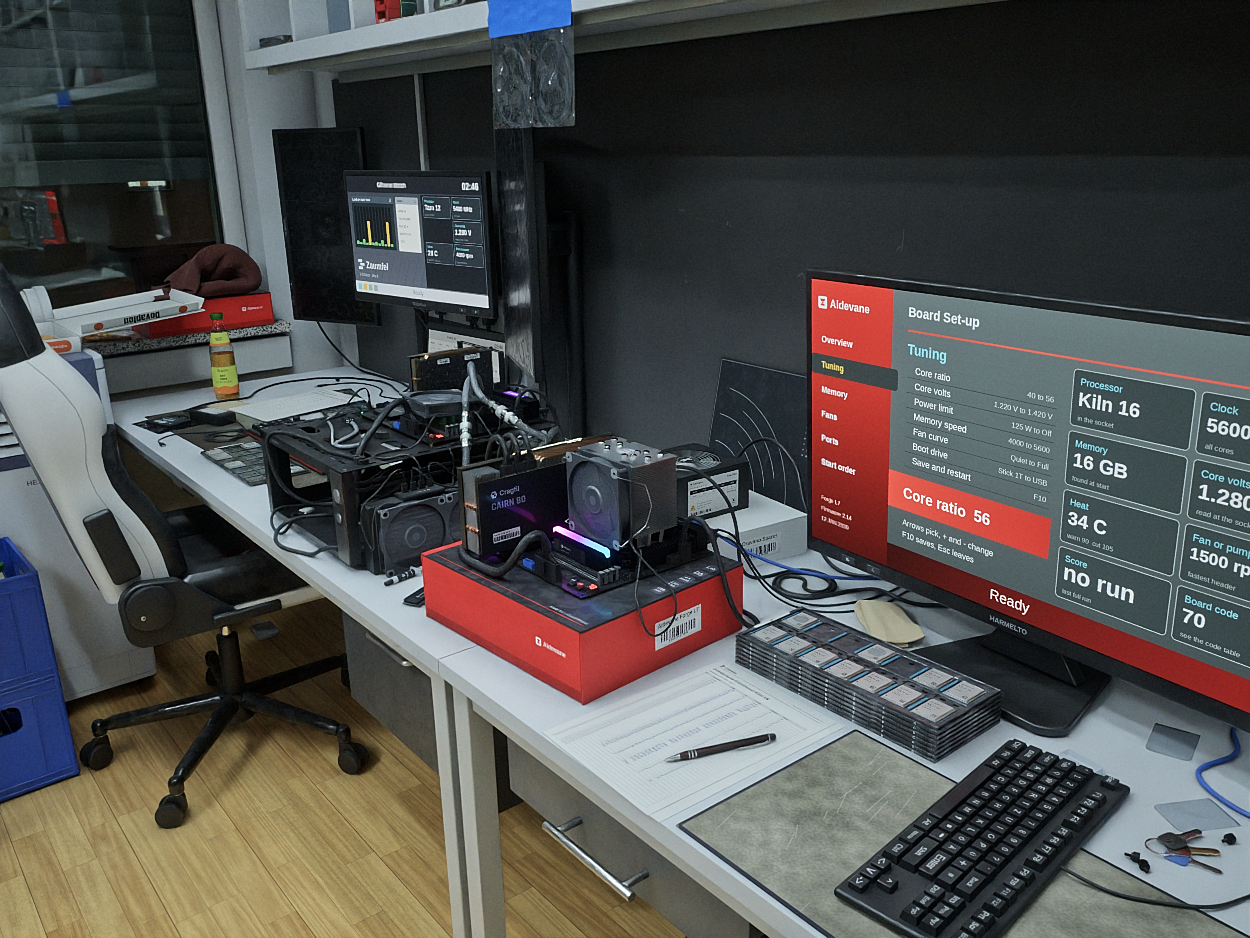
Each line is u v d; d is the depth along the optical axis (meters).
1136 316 1.091
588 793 1.244
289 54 2.627
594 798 1.235
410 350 3.082
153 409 2.885
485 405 1.949
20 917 2.032
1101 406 1.149
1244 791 1.130
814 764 1.190
